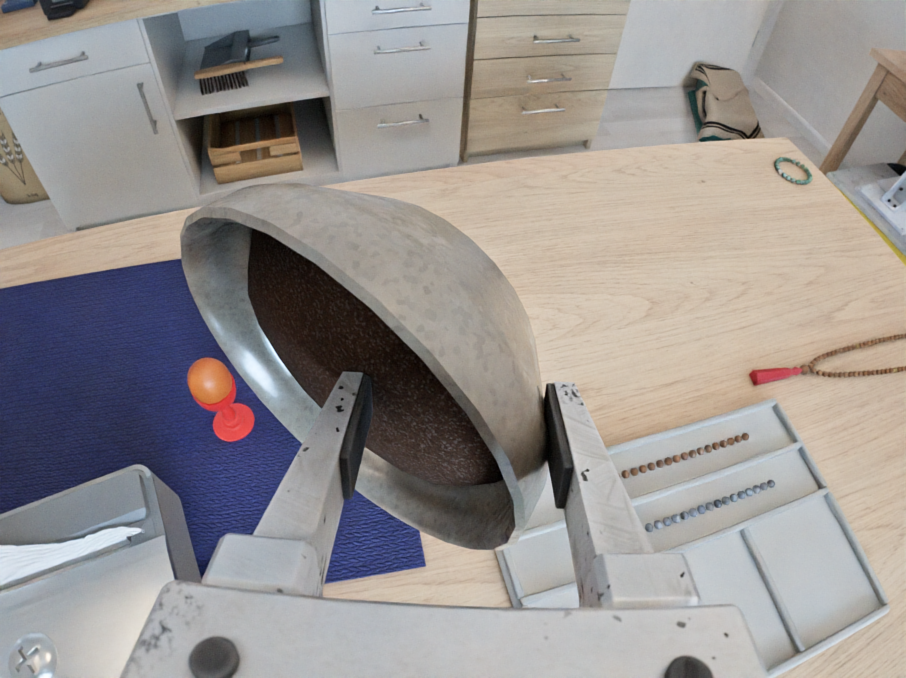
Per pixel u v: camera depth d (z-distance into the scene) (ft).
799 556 1.409
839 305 2.023
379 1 4.692
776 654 1.252
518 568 1.383
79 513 1.176
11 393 1.600
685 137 7.664
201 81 5.173
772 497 1.515
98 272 1.919
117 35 4.207
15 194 6.091
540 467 0.415
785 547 1.425
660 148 2.561
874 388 1.792
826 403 1.747
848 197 4.657
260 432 1.584
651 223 2.228
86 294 1.855
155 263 1.955
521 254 2.079
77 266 1.952
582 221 2.208
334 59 5.034
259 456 1.540
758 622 1.303
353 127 5.703
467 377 0.350
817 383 1.795
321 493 0.335
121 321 1.792
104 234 2.057
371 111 5.608
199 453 1.533
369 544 1.413
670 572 0.279
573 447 0.385
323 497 0.332
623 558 0.288
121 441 1.536
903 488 1.561
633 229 2.198
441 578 1.385
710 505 1.472
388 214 0.404
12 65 4.047
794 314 1.979
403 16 4.869
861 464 1.612
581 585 0.326
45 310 1.804
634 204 2.293
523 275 2.016
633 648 0.212
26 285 1.869
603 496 0.342
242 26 6.140
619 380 1.768
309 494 0.334
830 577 1.371
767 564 1.397
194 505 1.442
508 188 2.306
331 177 6.334
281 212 0.365
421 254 0.371
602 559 0.289
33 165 4.861
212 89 5.327
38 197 6.234
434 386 0.426
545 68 6.055
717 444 1.585
